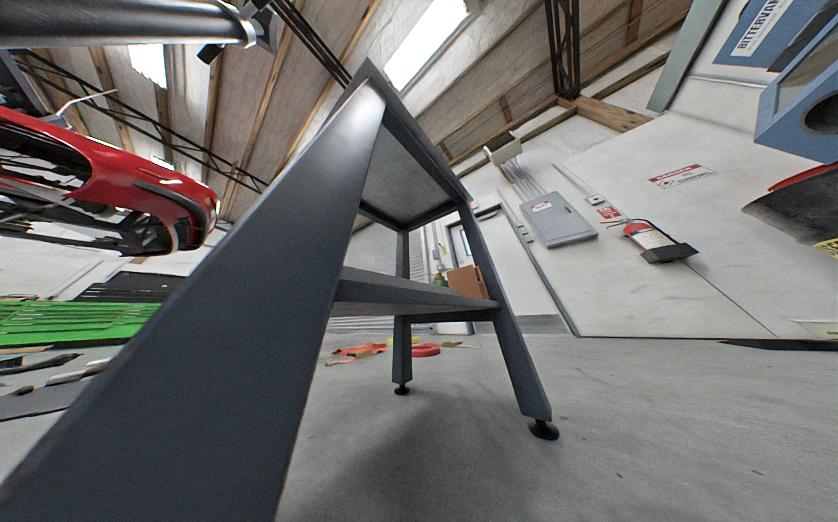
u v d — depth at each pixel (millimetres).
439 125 2932
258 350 56
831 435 245
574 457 233
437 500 188
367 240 4010
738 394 364
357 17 2025
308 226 89
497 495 190
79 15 159
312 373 65
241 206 5144
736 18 957
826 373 437
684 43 1157
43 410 466
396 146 464
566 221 1477
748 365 518
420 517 173
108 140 3597
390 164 517
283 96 2726
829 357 546
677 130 1367
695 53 1144
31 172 3583
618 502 177
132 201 1102
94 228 1501
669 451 234
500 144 2011
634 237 1161
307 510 186
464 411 359
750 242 940
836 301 746
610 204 1419
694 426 278
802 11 627
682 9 1834
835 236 665
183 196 1291
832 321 650
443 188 574
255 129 3120
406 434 298
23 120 898
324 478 223
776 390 371
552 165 2055
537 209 1691
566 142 2075
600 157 1641
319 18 2047
